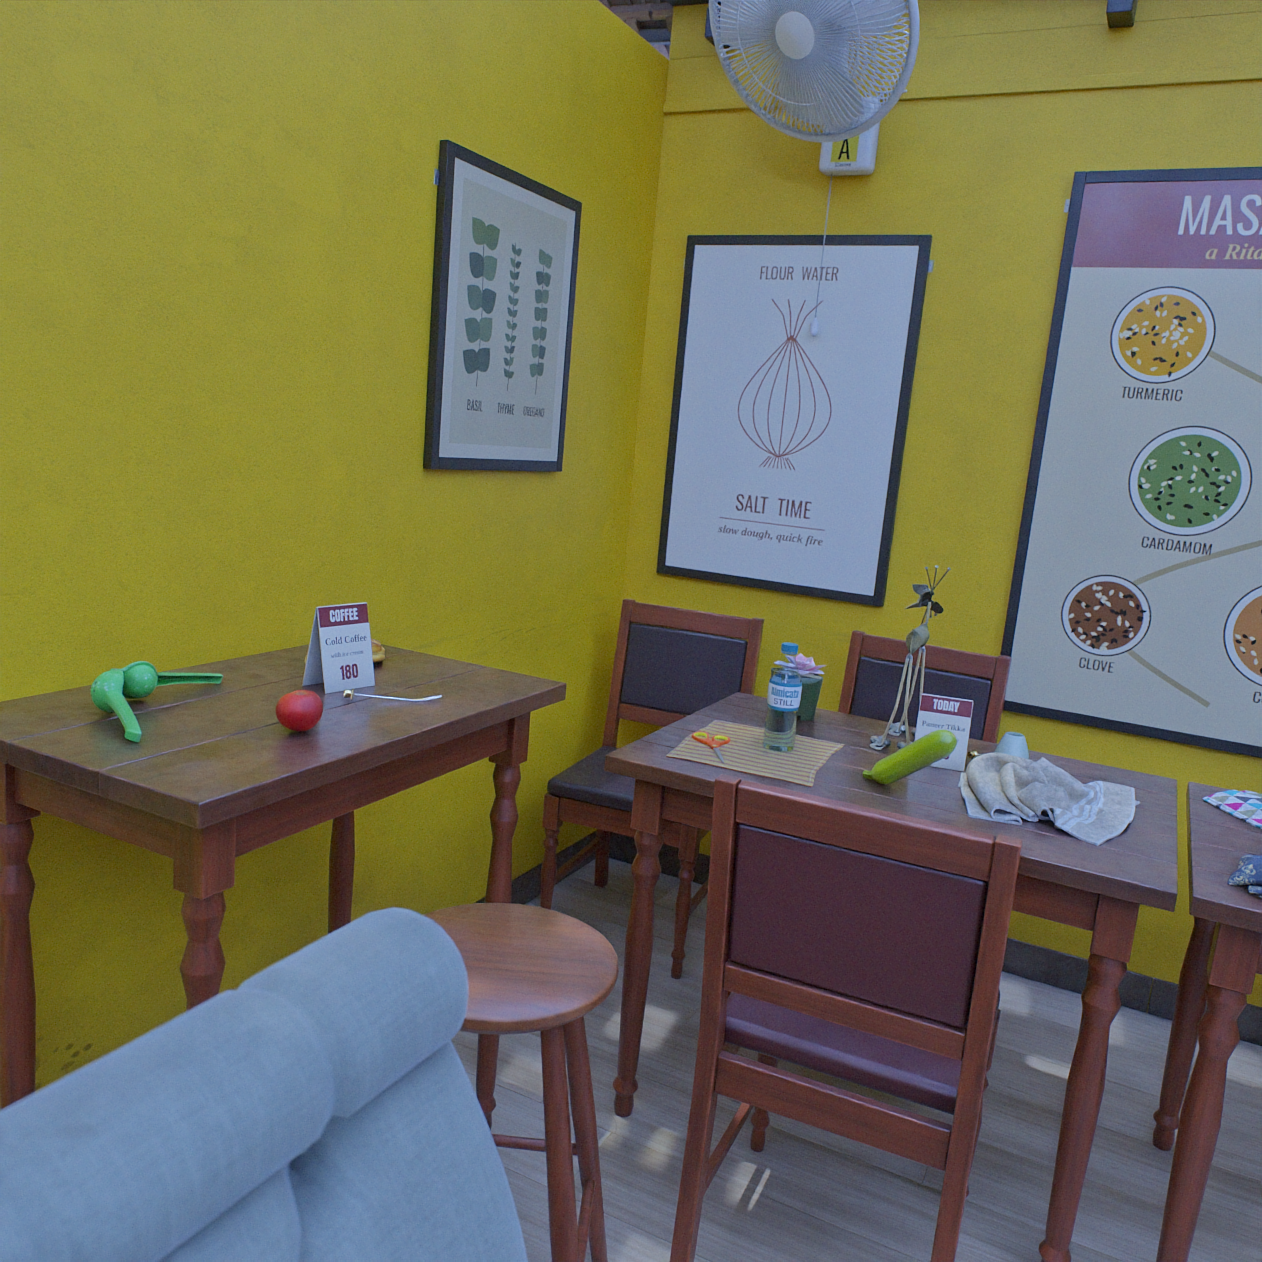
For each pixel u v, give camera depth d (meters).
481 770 2.731
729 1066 1.644
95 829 1.380
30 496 1.537
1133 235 2.525
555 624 2.950
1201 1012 2.119
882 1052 1.619
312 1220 0.830
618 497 3.164
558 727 3.060
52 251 1.508
